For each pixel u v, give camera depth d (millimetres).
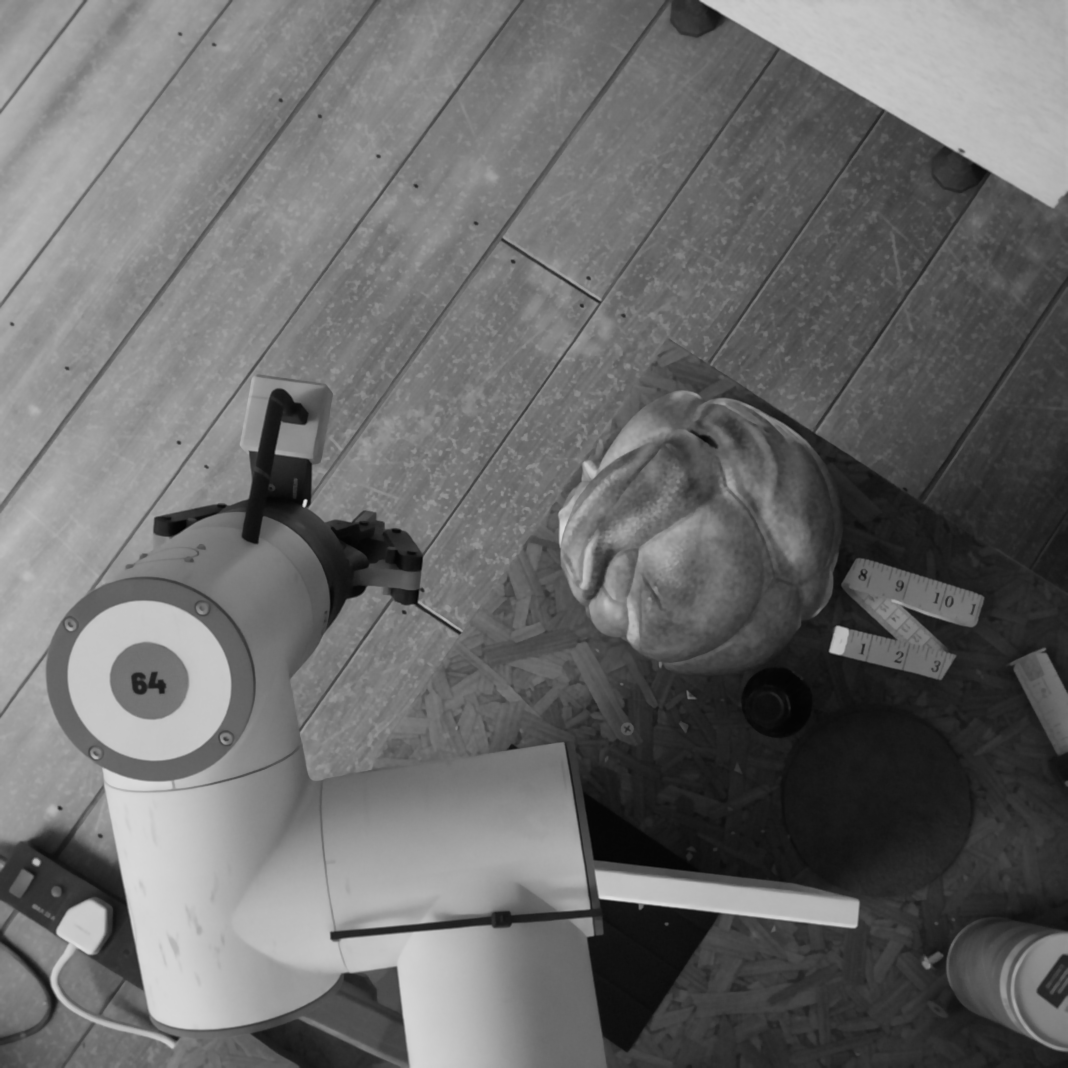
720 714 1258
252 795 710
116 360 2090
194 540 752
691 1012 1226
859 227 2106
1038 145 1846
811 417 2071
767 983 1229
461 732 1257
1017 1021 1063
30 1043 1971
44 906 1964
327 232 2112
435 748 1256
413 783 733
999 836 1243
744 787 1250
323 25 2151
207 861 707
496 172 2121
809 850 1239
